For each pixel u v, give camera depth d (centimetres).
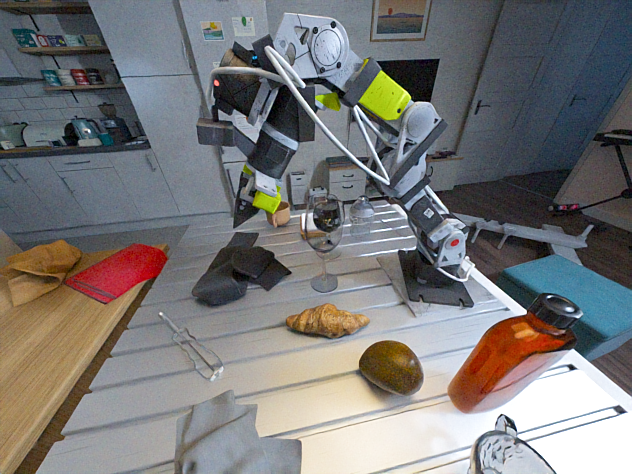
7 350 43.4
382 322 43.6
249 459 26.8
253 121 26.8
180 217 244.7
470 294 47.5
